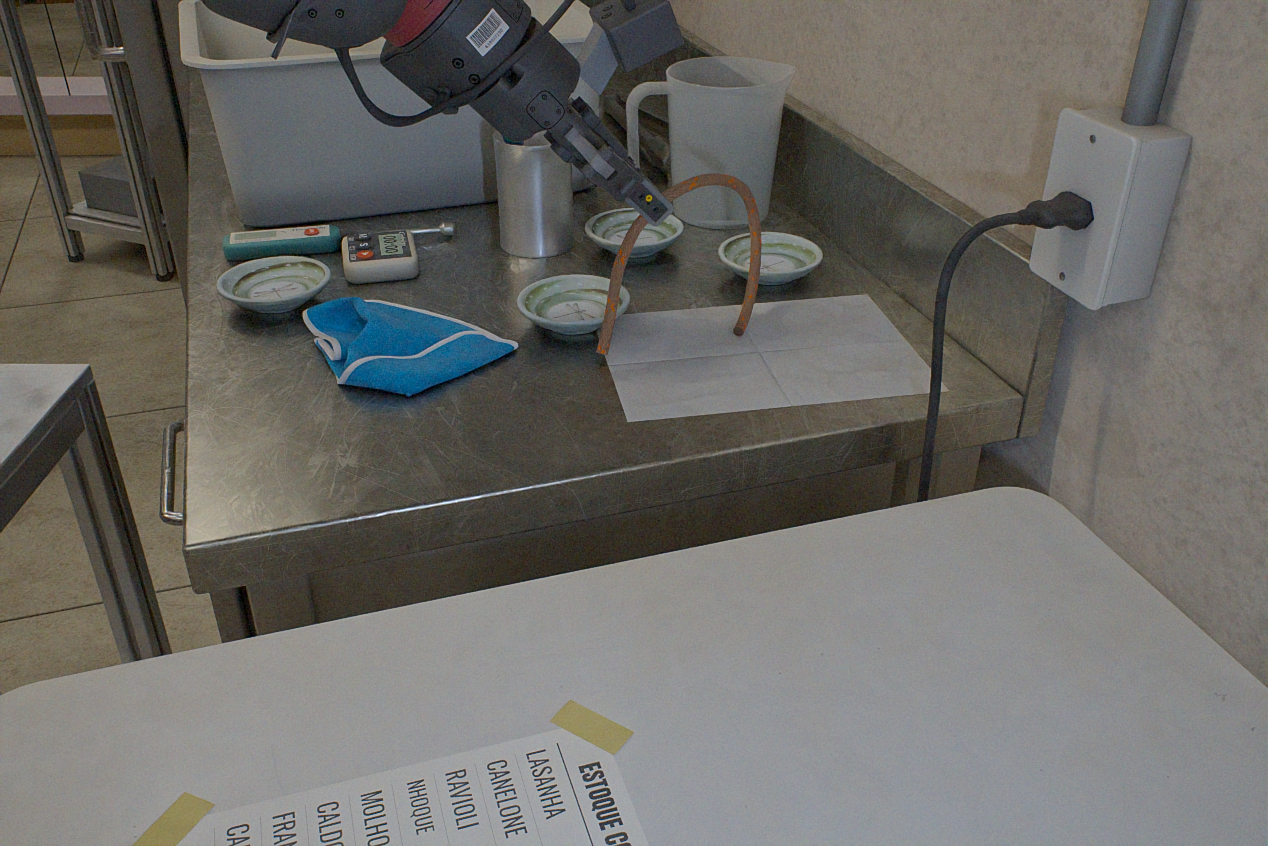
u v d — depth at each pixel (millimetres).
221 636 806
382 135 1145
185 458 802
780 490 896
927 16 975
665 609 651
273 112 1099
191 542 719
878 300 1018
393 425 838
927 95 994
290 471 786
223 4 596
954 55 947
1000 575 677
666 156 1276
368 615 651
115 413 2524
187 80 1760
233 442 818
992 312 896
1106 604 655
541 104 782
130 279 3128
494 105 782
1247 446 718
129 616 1284
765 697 592
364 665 613
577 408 858
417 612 649
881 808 532
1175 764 556
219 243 1130
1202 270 729
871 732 572
